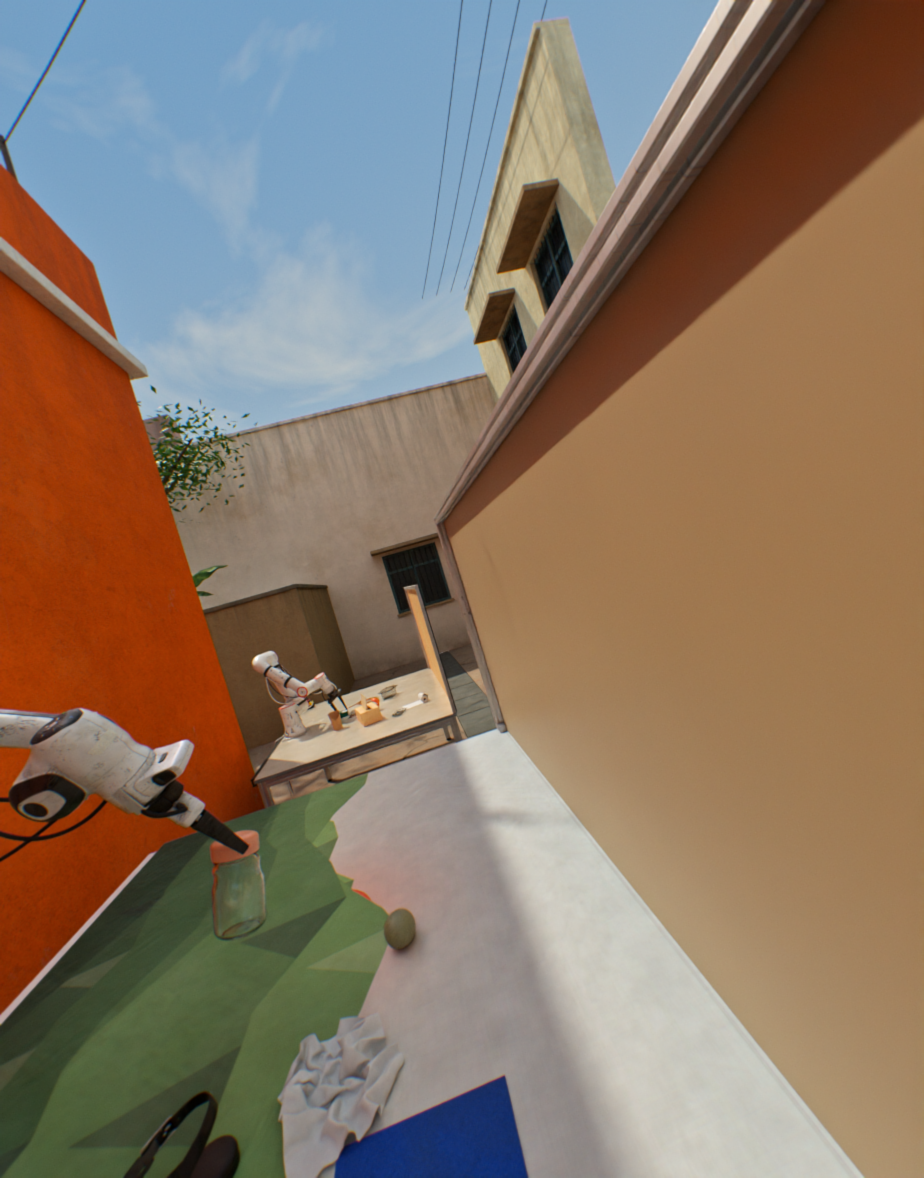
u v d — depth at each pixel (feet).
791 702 1.193
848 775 1.089
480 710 17.181
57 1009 3.364
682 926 2.336
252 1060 2.518
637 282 1.284
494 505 3.438
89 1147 2.308
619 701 2.266
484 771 5.178
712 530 1.287
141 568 8.659
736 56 0.756
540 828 3.832
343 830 4.775
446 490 32.526
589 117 16.486
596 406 1.676
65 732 2.307
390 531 31.998
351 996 2.741
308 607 23.225
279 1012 2.777
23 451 6.497
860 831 1.103
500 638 4.745
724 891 1.818
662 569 1.577
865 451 0.843
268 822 5.503
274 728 21.452
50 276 8.597
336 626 30.589
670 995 2.220
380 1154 1.918
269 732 21.422
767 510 1.089
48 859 4.989
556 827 3.783
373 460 31.914
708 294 1.070
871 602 0.914
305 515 31.294
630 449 1.551
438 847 3.986
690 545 1.397
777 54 0.769
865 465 0.850
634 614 1.860
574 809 3.831
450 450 32.599
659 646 1.746
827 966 1.360
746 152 0.890
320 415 31.419
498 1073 2.102
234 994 3.018
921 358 0.724
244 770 10.394
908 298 0.717
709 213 1.006
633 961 2.445
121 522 8.455
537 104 17.773
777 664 1.201
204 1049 2.674
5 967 4.238
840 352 0.834
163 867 5.133
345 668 29.001
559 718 3.441
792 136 0.806
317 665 21.732
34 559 6.091
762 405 1.019
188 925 3.919
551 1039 2.180
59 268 9.011
